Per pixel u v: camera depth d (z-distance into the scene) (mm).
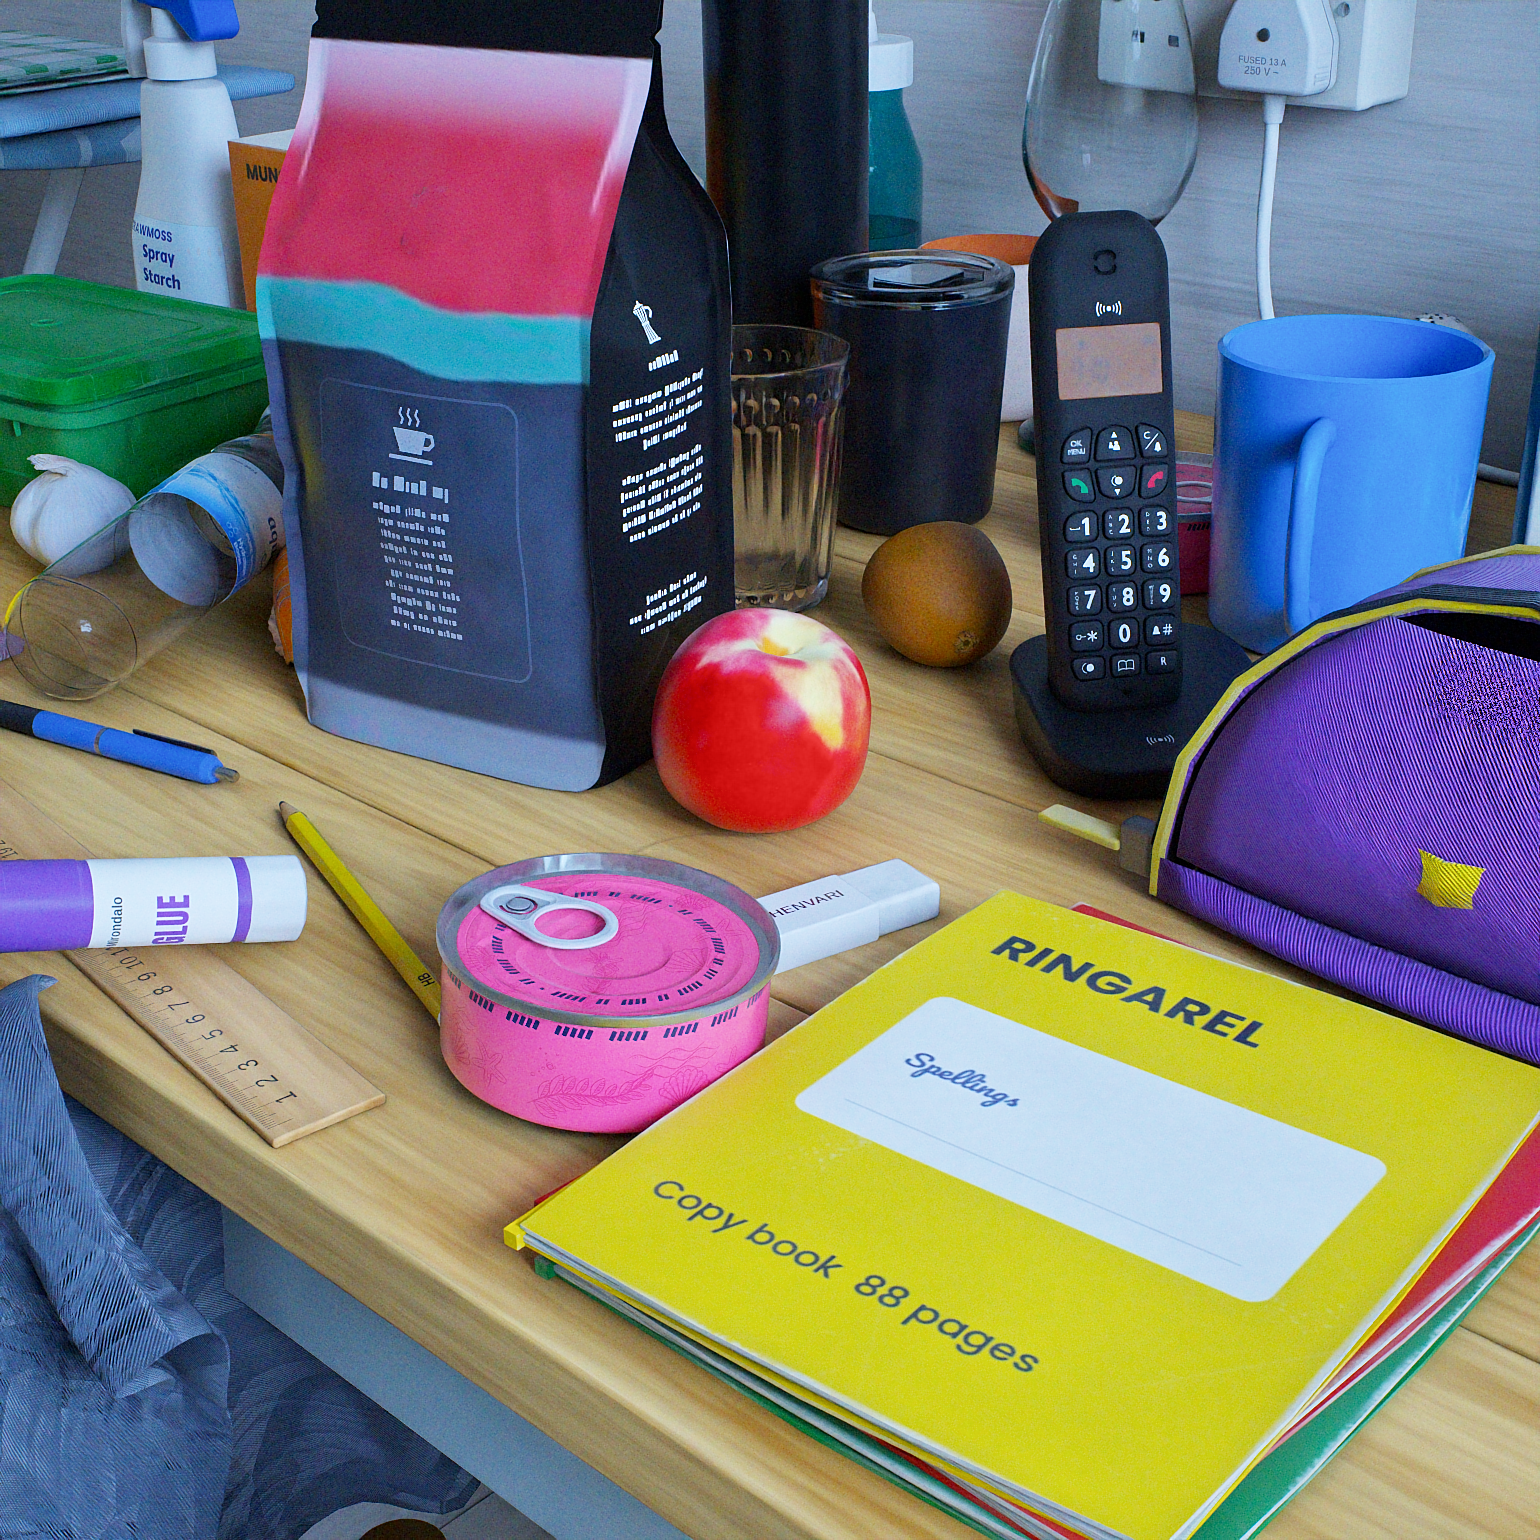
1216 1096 529
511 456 686
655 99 667
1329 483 776
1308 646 595
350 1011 601
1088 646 721
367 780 735
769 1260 475
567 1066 528
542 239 669
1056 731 717
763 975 545
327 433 723
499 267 675
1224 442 805
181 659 836
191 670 826
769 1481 436
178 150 1132
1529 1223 498
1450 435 773
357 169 706
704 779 669
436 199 688
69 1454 614
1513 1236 492
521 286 670
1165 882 641
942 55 1183
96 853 689
